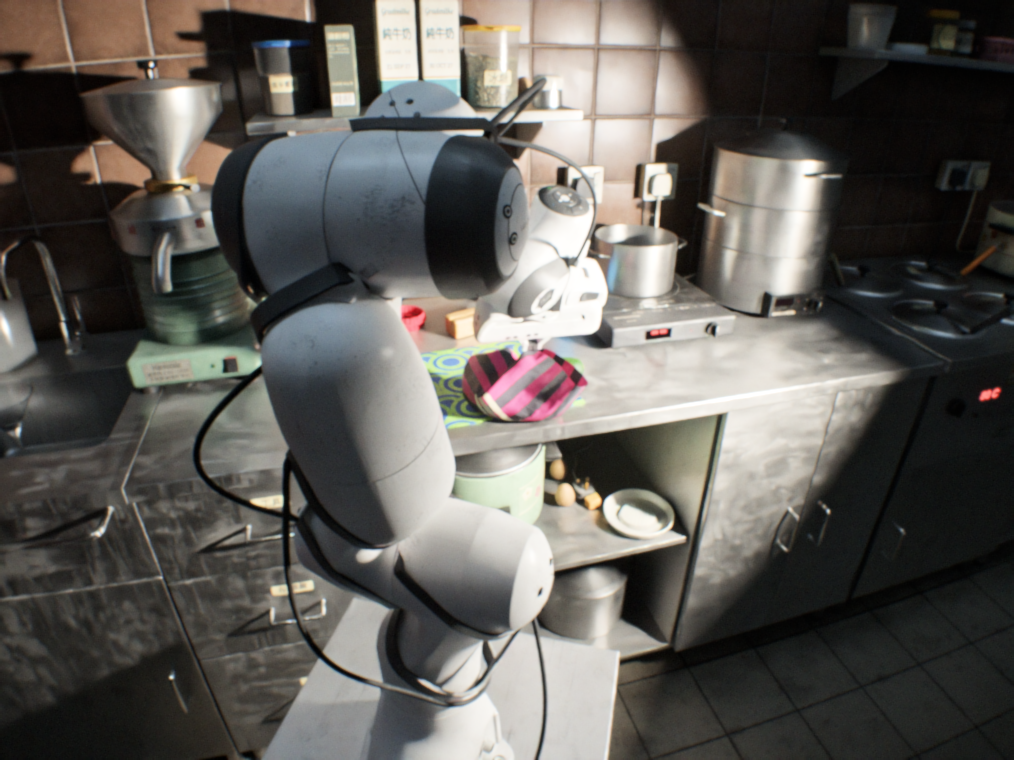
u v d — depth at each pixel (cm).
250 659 112.1
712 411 110.8
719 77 146.3
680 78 144.0
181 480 89.4
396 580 53.7
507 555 52.3
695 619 143.1
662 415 108.0
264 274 39.7
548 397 99.5
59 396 120.6
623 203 155.2
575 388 97.2
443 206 34.9
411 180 35.5
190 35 114.4
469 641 55.7
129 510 91.4
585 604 143.4
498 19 128.0
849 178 169.4
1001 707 138.7
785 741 135.7
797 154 126.0
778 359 123.8
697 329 128.4
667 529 131.5
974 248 195.3
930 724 136.6
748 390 112.8
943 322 138.0
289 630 111.2
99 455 94.3
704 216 162.9
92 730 110.7
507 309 76.7
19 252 123.1
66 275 128.0
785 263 134.4
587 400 109.8
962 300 152.8
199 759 131.6
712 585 138.6
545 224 75.6
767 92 151.2
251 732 121.8
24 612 94.7
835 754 132.1
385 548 48.8
